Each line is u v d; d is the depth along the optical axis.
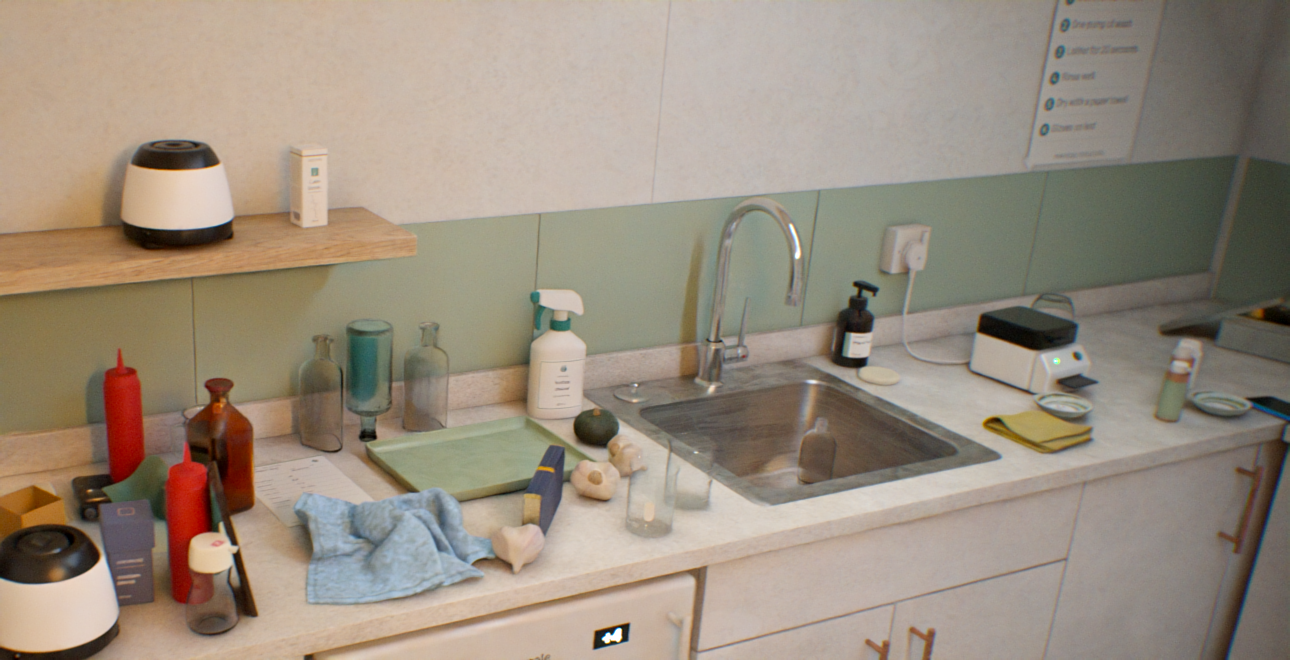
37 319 1.934
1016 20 2.570
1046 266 2.844
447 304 2.228
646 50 2.231
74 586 1.488
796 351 2.594
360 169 2.079
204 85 1.927
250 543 1.810
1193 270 3.068
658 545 1.844
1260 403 2.422
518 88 2.151
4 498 1.685
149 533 1.617
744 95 2.350
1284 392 2.514
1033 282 2.844
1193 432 2.307
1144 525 2.324
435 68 2.075
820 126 2.449
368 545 1.782
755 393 2.441
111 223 1.937
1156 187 2.912
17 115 1.829
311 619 1.631
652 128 2.290
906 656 2.158
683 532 1.884
